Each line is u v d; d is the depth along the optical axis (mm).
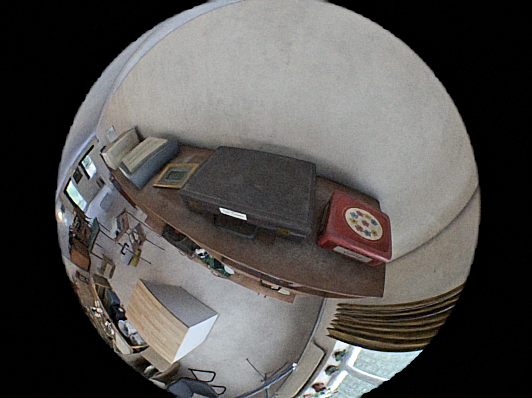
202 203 276
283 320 1394
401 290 458
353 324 584
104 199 2041
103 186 2705
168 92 325
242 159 357
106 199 2001
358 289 230
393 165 293
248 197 278
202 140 520
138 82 235
